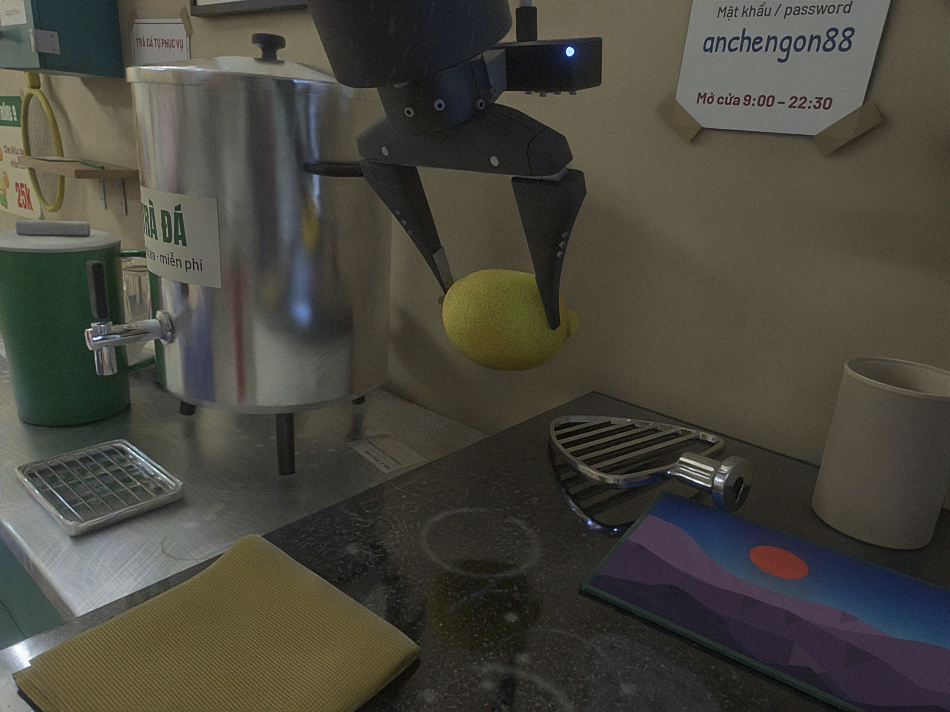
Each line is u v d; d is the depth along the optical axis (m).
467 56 0.328
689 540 0.444
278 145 0.578
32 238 0.728
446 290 0.497
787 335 0.573
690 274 0.619
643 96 0.617
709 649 0.354
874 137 0.506
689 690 0.326
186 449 0.735
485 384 0.816
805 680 0.334
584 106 0.658
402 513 0.457
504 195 0.743
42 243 0.706
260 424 0.807
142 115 0.599
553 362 0.742
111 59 1.258
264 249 0.602
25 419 0.769
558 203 0.363
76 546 0.562
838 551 0.444
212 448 0.741
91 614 0.348
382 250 0.691
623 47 0.621
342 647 0.324
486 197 0.760
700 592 0.393
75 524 0.569
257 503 0.641
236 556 0.378
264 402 0.646
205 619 0.341
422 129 0.364
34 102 1.525
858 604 0.393
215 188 0.584
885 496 0.448
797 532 0.469
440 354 0.859
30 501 0.621
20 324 0.725
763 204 0.566
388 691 0.313
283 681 0.307
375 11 0.309
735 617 0.374
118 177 1.280
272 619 0.343
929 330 0.506
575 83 0.375
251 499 0.647
